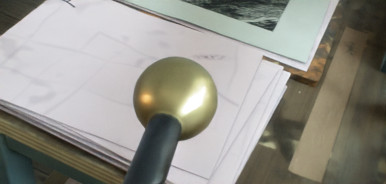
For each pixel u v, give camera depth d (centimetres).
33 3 245.6
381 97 79.1
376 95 79.3
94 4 83.4
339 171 65.3
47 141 62.9
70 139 62.0
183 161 58.8
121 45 75.3
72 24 78.0
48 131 62.8
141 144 24.7
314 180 63.3
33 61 69.7
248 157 64.8
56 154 63.6
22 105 62.6
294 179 63.2
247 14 90.3
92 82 67.8
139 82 27.5
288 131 70.1
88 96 65.5
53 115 62.0
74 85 66.9
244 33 85.1
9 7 240.0
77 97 65.1
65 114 62.4
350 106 76.3
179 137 26.3
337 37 91.6
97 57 72.3
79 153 62.0
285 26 88.8
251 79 73.0
